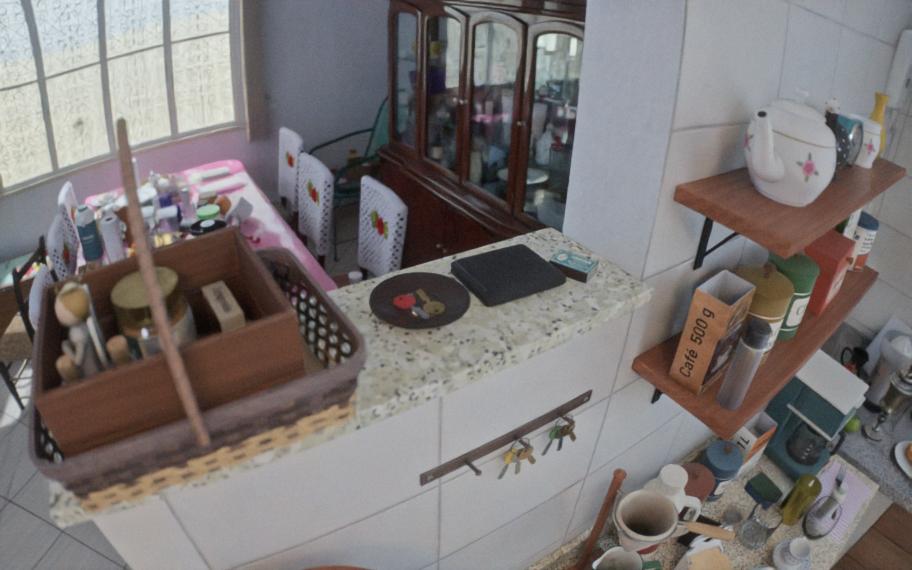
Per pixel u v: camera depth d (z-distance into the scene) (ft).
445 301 1.983
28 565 5.115
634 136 2.024
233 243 1.660
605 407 2.574
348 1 11.905
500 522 2.558
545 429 2.329
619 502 2.639
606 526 3.441
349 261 12.708
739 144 2.215
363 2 12.127
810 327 2.701
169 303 1.372
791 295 2.208
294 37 11.636
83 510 1.096
